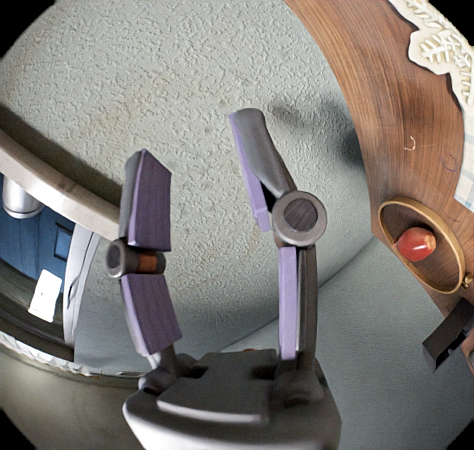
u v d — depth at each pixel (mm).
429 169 78
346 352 409
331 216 320
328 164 233
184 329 426
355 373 350
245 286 370
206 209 215
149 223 61
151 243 60
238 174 199
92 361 468
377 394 256
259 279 371
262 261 330
